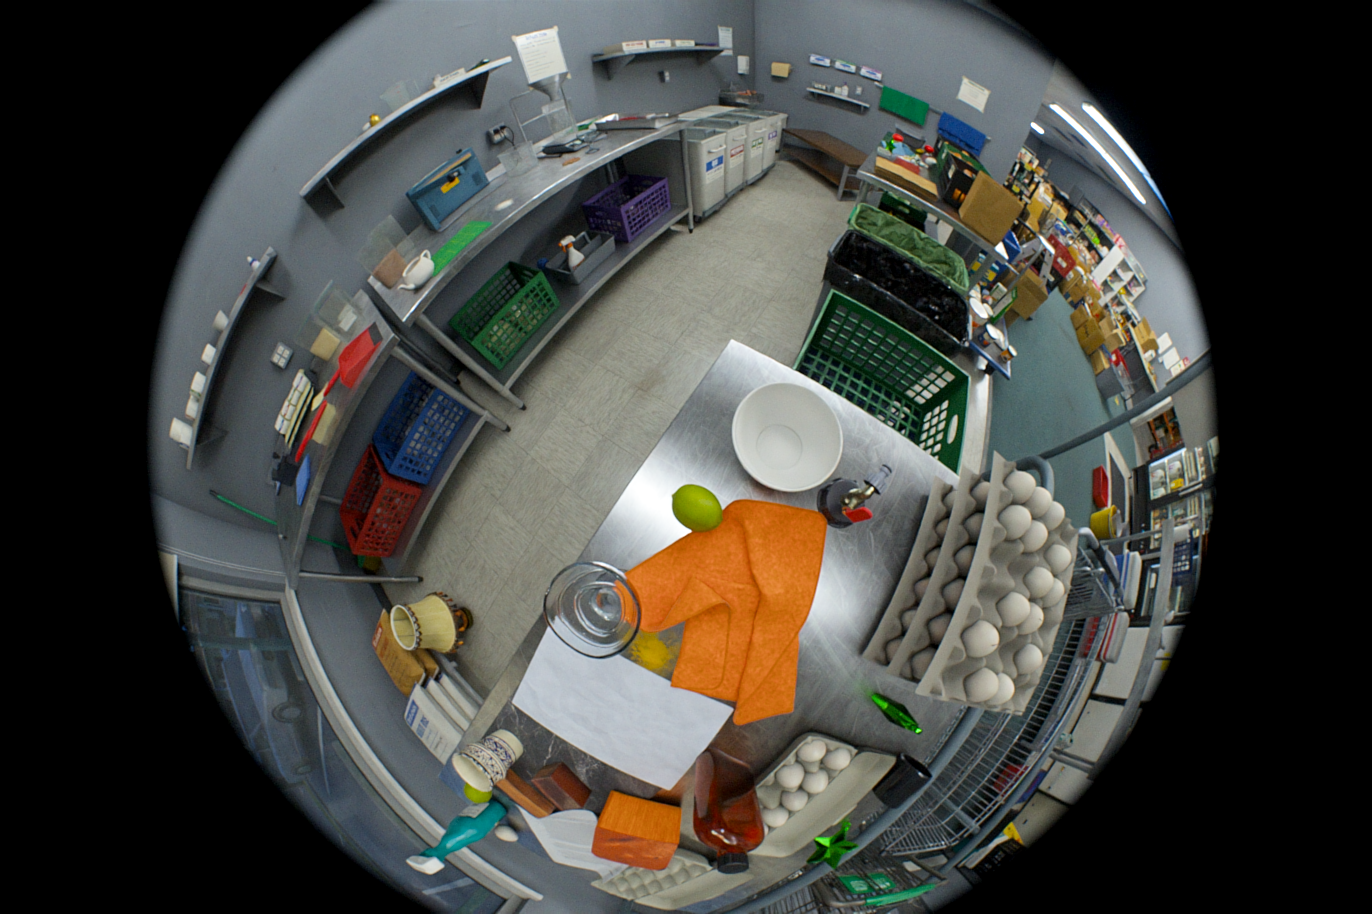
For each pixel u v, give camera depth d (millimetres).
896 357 721
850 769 233
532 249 1640
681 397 1462
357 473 962
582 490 1348
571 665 344
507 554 1268
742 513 392
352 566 1088
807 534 384
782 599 340
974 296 1167
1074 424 1127
